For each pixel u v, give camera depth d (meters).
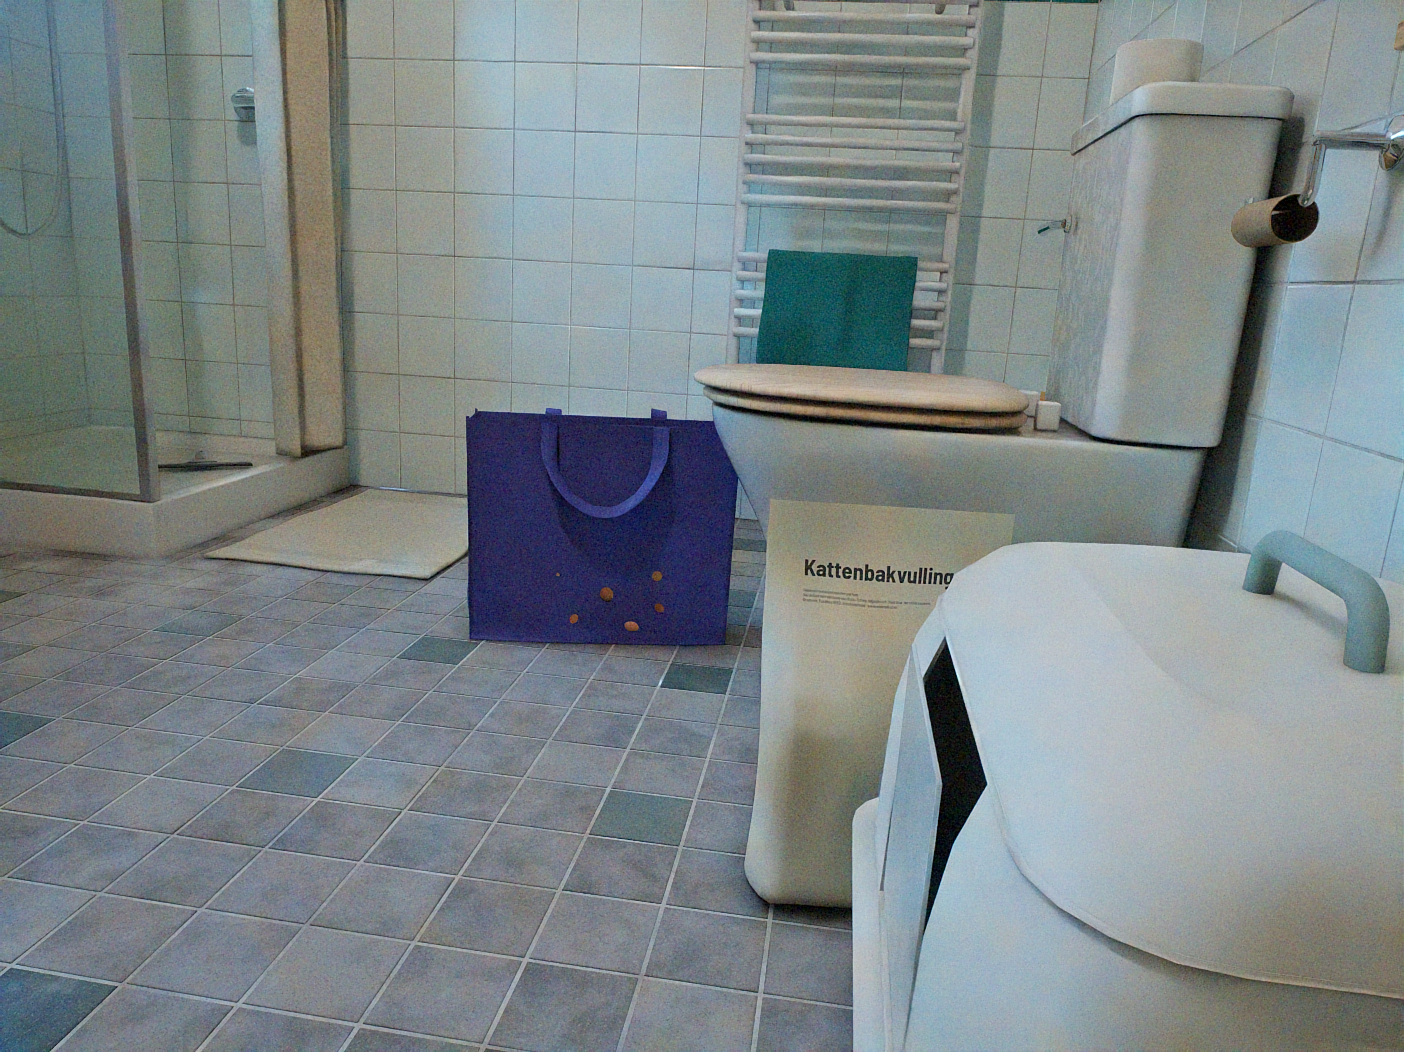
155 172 2.478
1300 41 1.092
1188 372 1.134
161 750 1.142
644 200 2.321
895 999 0.532
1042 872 0.359
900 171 2.224
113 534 1.863
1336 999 0.309
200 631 1.515
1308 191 0.880
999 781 0.423
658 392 2.423
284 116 2.169
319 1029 0.737
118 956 0.800
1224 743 0.364
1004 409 1.186
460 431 2.519
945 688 0.777
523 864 0.962
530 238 2.380
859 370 1.447
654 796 1.104
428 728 1.237
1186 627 0.482
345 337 2.506
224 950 0.816
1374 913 0.310
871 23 2.075
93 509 1.857
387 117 2.363
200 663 1.395
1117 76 1.308
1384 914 0.309
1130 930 0.328
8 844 0.942
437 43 2.306
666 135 2.281
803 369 1.405
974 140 2.186
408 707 1.294
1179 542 1.244
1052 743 0.397
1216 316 1.115
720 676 1.457
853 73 2.191
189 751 1.143
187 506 1.934
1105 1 2.033
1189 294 1.114
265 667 1.394
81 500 1.856
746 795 1.118
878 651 0.867
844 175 2.243
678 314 2.370
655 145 2.288
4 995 0.750
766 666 0.897
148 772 1.091
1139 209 1.104
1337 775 0.344
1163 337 1.129
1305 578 0.587
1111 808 0.351
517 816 1.047
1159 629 0.476
